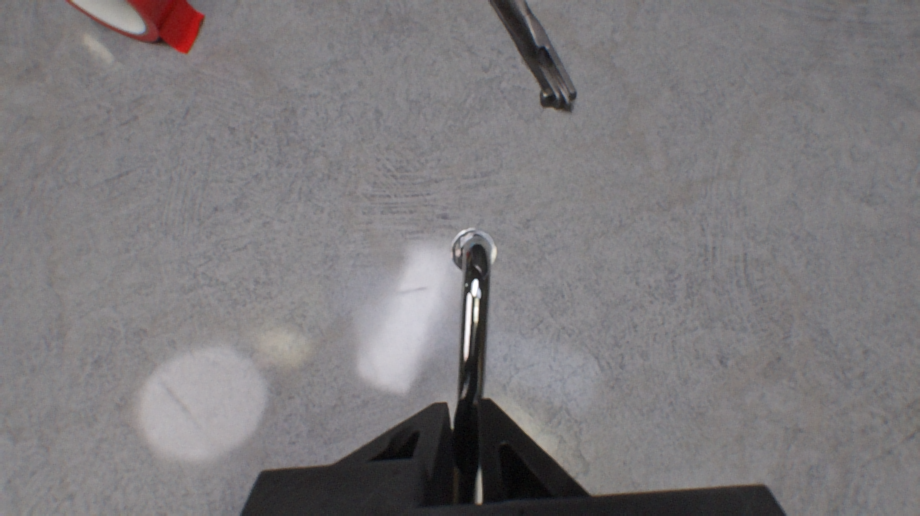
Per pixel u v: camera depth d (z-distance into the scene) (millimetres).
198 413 335
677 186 382
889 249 370
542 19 421
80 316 352
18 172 380
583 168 385
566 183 382
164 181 379
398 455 99
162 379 341
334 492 71
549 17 421
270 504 71
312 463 328
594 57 411
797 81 407
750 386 343
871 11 426
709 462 330
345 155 386
